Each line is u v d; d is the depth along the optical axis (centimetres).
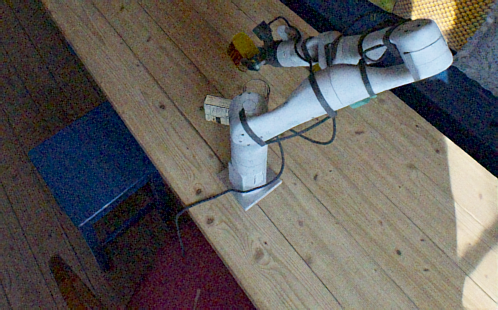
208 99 148.9
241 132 113.7
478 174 138.1
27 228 205.7
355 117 153.1
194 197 135.9
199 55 173.0
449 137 200.2
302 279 119.9
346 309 114.8
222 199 135.3
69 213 164.1
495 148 176.8
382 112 154.1
